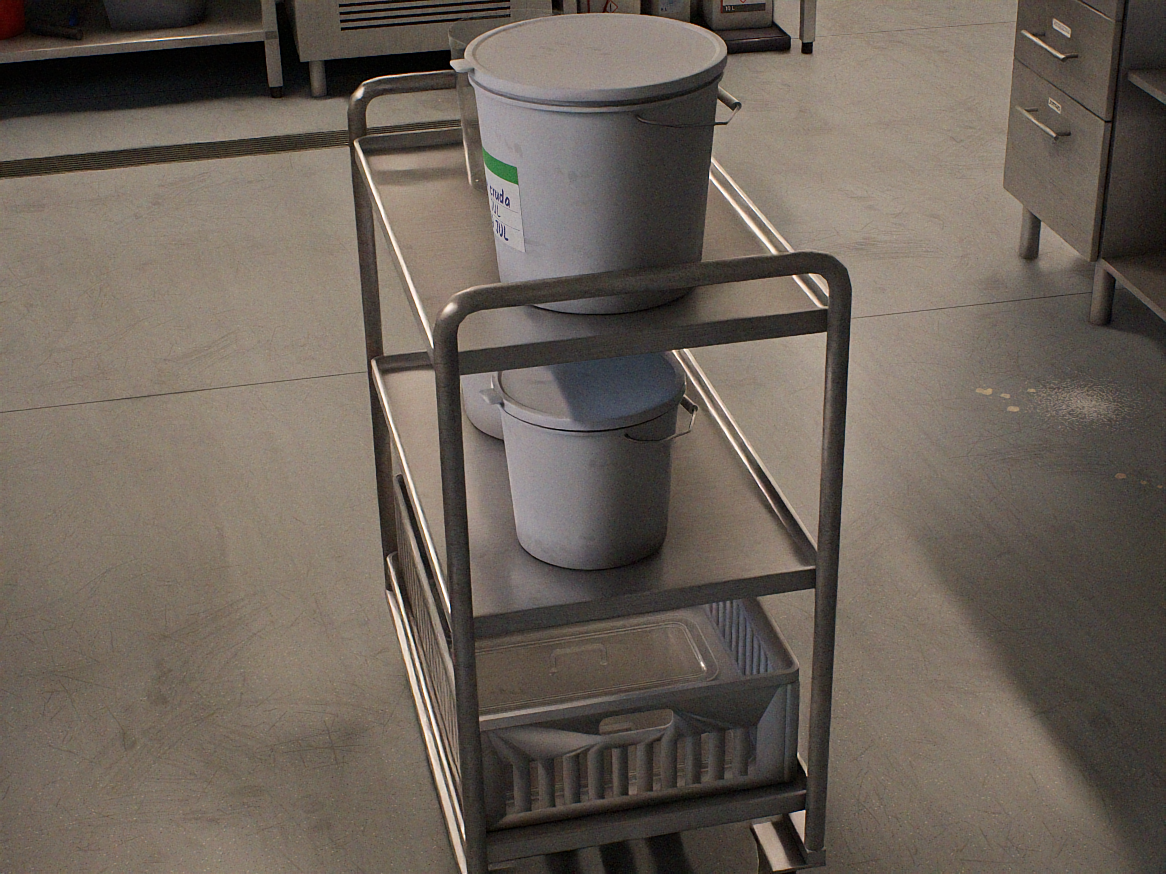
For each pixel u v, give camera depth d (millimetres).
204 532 3307
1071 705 2817
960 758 2712
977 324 3998
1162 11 3649
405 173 2444
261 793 2672
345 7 5287
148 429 3651
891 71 5546
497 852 2241
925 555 3196
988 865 2509
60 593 3142
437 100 5385
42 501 3413
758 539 2250
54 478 3488
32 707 2861
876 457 3498
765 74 5540
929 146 4972
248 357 3924
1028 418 3622
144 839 2588
